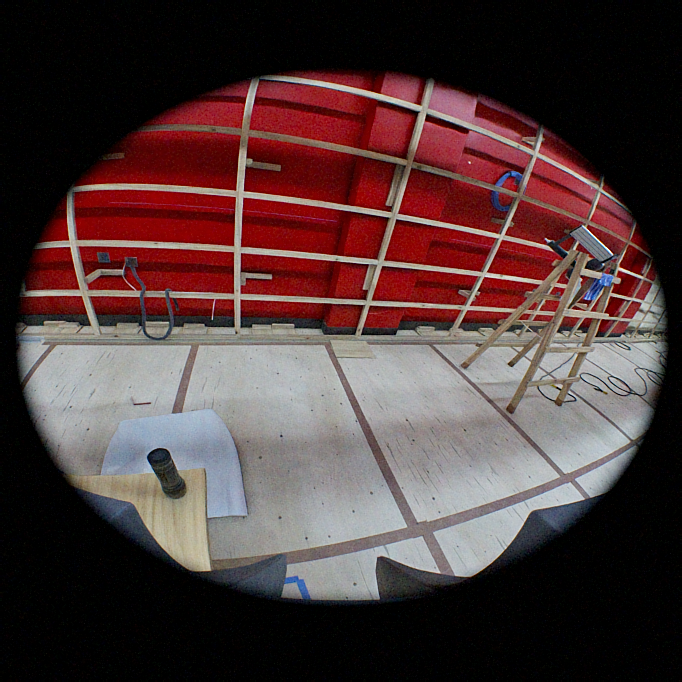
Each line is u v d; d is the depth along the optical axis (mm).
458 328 2765
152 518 320
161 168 1373
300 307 2183
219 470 1004
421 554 870
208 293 1735
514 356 2476
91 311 1577
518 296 2732
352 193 1679
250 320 2137
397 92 1283
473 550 892
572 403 1904
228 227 1685
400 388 1770
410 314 2517
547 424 1644
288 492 1033
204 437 1075
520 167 1867
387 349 2212
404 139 1470
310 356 1940
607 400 2013
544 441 1497
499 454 1369
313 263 1982
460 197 1927
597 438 1567
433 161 1588
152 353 1672
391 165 1553
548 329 1498
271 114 1343
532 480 1230
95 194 1339
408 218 1740
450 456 1320
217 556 763
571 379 1702
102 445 1038
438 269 2046
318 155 1548
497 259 2369
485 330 2847
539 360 1548
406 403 1644
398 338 2394
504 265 2432
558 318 1457
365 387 1721
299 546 849
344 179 1674
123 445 971
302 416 1418
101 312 1786
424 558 856
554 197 2098
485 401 1780
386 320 2301
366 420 1465
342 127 1473
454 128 1478
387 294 2138
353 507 1016
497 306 2743
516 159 1819
